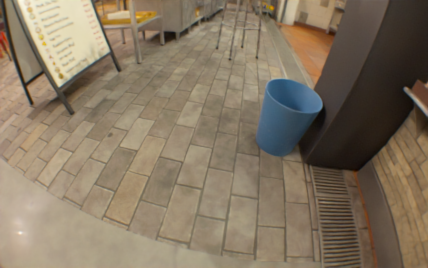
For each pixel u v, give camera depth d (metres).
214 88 1.146
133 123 0.859
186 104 0.998
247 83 1.230
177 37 1.748
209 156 0.749
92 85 1.104
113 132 0.799
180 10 1.528
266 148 0.760
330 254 0.449
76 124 0.813
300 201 0.610
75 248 0.401
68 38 0.777
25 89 0.801
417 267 0.223
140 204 0.562
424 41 0.279
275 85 0.741
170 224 0.525
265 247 0.486
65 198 0.523
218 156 0.752
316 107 0.660
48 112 0.860
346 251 0.456
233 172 0.700
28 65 0.770
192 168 0.698
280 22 3.440
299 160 0.760
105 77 1.188
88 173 0.619
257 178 0.683
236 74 1.318
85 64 0.928
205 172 0.690
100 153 0.701
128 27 1.151
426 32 0.261
